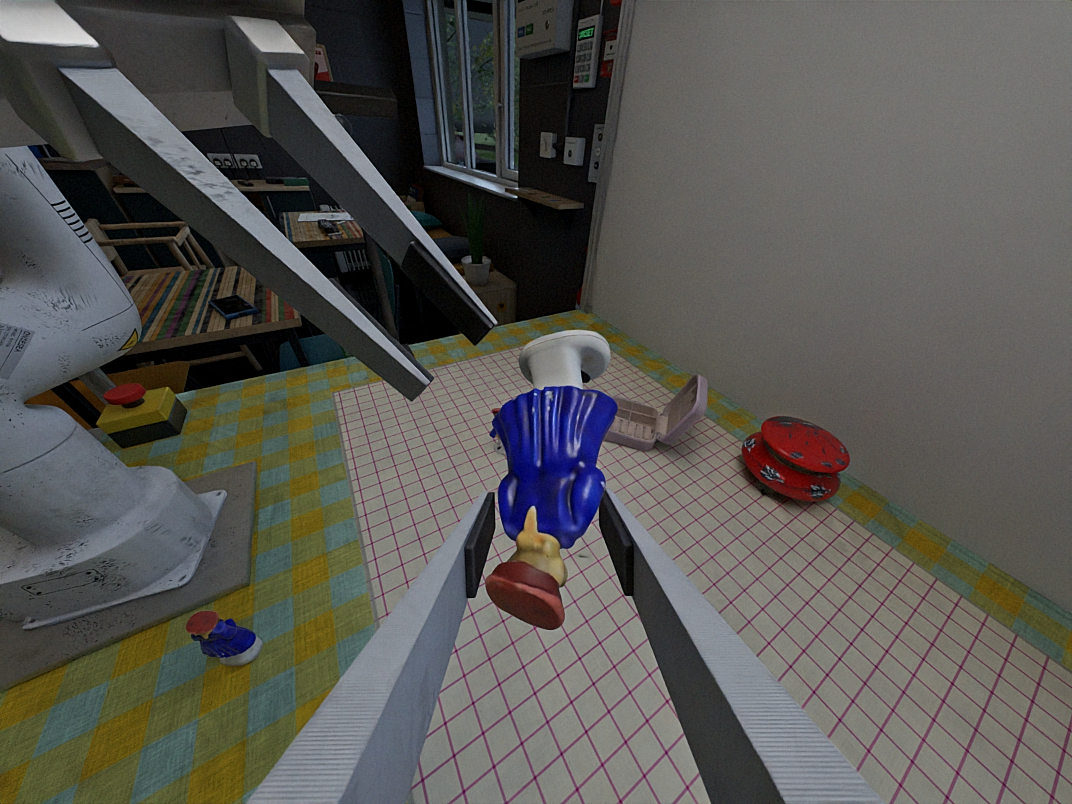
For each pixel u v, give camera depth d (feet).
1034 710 1.069
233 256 0.252
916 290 1.404
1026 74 1.076
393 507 1.506
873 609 1.275
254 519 1.432
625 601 1.251
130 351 2.758
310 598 1.209
